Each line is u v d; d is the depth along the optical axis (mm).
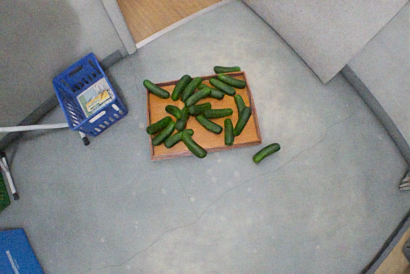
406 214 856
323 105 1028
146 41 1136
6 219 858
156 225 877
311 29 903
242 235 864
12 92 759
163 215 889
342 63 856
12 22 534
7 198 872
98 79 1067
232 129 897
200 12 1196
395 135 939
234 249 847
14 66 674
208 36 1144
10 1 473
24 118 932
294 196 906
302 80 1068
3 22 508
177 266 827
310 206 892
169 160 956
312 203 895
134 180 931
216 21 1178
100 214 886
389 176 918
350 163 943
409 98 760
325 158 952
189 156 960
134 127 999
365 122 1003
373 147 964
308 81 1067
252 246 849
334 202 893
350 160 947
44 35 674
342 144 970
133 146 973
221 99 1006
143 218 885
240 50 1117
